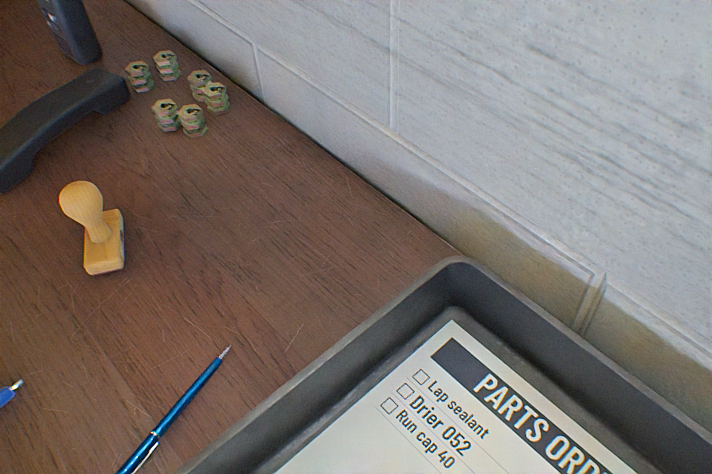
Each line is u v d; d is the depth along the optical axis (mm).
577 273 425
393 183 550
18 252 536
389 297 490
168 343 470
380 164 549
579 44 322
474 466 395
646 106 312
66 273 519
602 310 425
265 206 561
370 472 395
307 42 531
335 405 425
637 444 394
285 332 472
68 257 530
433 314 464
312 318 480
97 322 485
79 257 530
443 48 403
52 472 408
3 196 583
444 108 436
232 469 378
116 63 724
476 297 450
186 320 483
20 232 552
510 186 428
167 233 544
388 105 491
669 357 399
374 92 494
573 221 399
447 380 434
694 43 276
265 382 445
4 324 487
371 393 431
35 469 410
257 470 397
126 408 436
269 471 399
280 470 398
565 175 382
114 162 609
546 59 344
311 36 521
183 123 621
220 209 561
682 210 330
